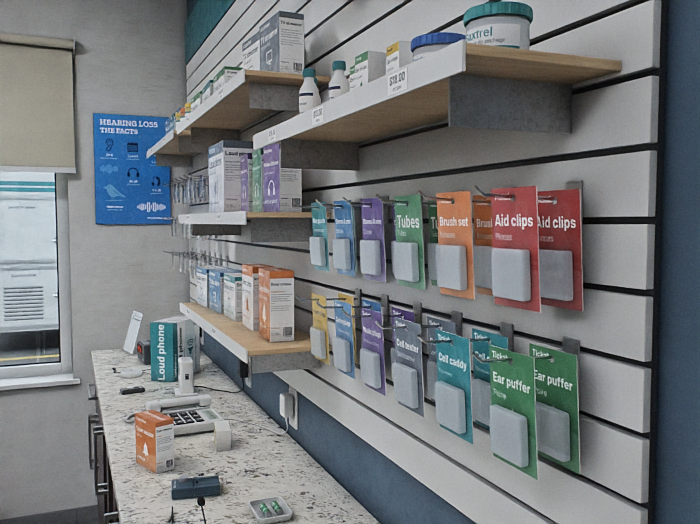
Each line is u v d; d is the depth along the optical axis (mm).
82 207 3276
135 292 3394
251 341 1615
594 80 773
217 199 1997
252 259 2228
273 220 1582
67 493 3322
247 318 1819
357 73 1057
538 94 788
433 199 878
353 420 1460
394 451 1277
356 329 1463
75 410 3315
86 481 3353
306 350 1549
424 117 1058
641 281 716
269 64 1566
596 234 776
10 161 3118
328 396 1599
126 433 1977
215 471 1676
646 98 705
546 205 810
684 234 695
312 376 1701
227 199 1916
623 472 747
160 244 3428
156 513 1437
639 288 719
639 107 713
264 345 1563
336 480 1633
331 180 1546
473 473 1040
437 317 1115
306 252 1734
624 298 739
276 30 1517
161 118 3384
